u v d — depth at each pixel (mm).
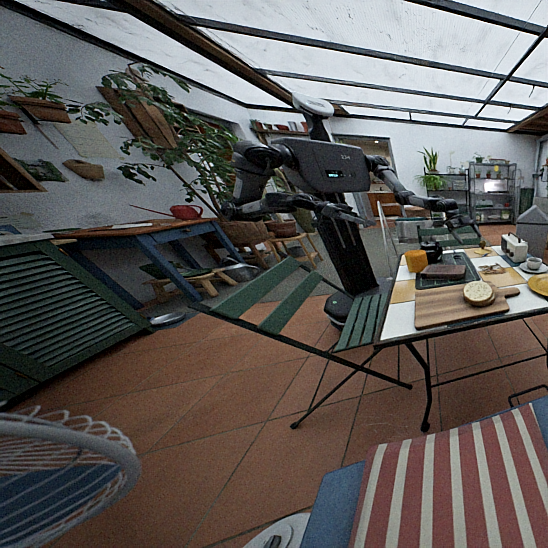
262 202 660
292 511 574
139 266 1526
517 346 1163
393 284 721
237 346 1138
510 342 1191
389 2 1149
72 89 1345
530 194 4233
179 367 1007
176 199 1820
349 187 933
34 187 1071
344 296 1281
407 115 3119
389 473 370
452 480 358
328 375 976
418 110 2848
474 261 938
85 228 1312
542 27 1306
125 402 847
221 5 1183
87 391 889
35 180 1058
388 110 2909
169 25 1284
